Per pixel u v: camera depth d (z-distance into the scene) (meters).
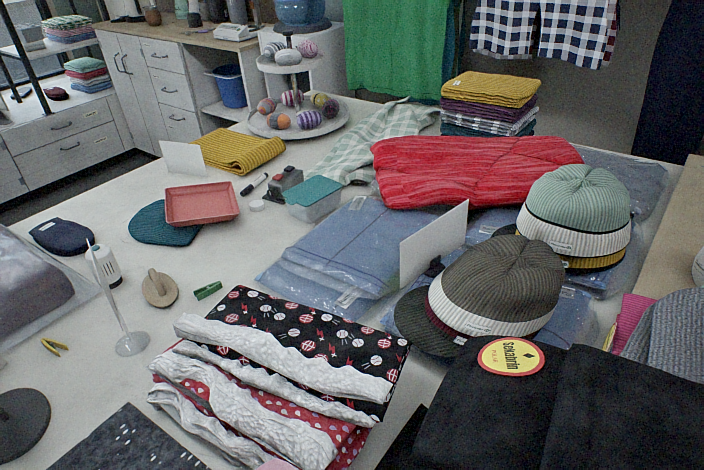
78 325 0.974
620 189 0.895
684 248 0.998
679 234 1.038
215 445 0.707
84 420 0.789
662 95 1.416
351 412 0.660
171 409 0.759
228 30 2.273
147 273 1.102
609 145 1.814
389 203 1.114
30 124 2.777
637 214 1.121
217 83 2.552
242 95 2.568
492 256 0.817
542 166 1.147
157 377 0.778
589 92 1.766
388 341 0.758
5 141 2.704
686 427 0.486
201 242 1.191
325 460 0.617
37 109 2.947
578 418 0.489
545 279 0.757
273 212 1.287
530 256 0.805
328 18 2.323
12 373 0.880
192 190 1.322
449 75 1.828
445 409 0.566
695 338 0.642
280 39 2.128
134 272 1.108
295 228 1.218
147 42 2.583
